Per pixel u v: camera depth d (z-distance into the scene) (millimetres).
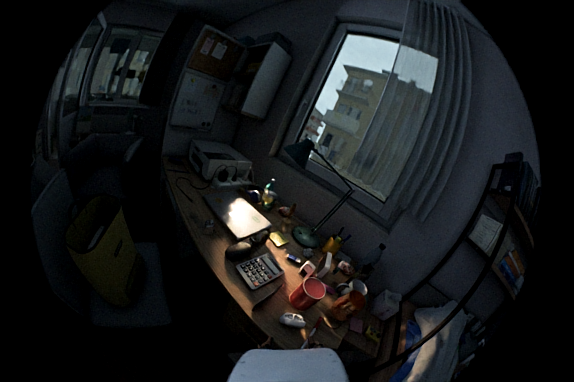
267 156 1066
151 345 282
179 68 1629
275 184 1039
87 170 480
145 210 1150
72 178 299
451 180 417
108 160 737
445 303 308
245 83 1037
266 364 67
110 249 216
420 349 158
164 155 874
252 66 837
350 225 750
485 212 272
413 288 512
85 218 182
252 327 350
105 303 158
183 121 854
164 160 818
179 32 1118
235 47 755
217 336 585
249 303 346
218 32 601
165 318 315
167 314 337
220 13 1100
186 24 1071
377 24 496
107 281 167
